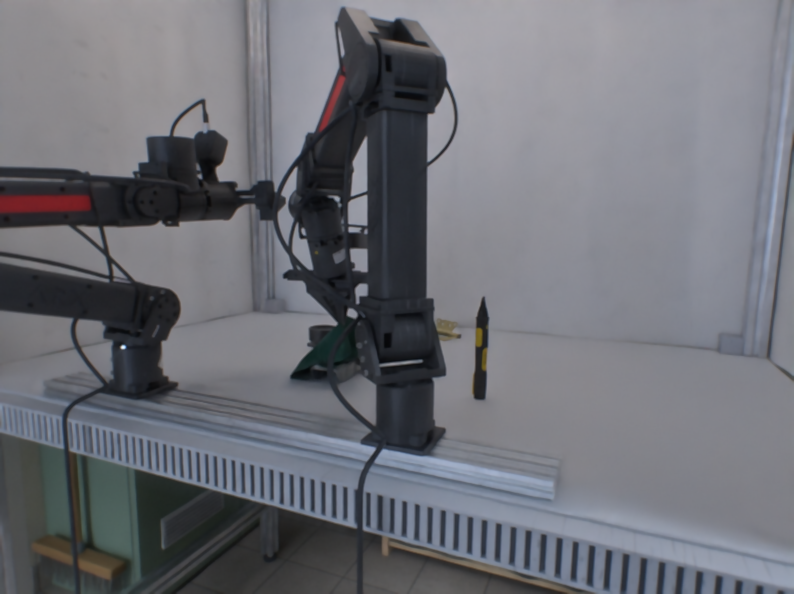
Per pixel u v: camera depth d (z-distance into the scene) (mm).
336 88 615
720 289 1081
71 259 1019
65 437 624
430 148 1288
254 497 552
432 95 510
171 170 700
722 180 1056
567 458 557
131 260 1141
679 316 1122
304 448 571
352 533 1768
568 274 1194
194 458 582
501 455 515
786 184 976
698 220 1084
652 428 646
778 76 960
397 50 494
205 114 770
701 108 1057
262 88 1425
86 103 1018
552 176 1184
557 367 932
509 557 446
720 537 416
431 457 510
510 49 1185
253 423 595
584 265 1176
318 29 1371
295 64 1416
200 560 1319
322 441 560
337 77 607
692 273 1101
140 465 620
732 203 1053
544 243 1210
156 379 695
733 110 1033
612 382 843
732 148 1042
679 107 1072
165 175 692
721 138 1048
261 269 1489
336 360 830
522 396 765
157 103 1170
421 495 482
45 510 1468
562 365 946
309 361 851
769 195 988
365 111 535
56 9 956
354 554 1654
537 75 1171
